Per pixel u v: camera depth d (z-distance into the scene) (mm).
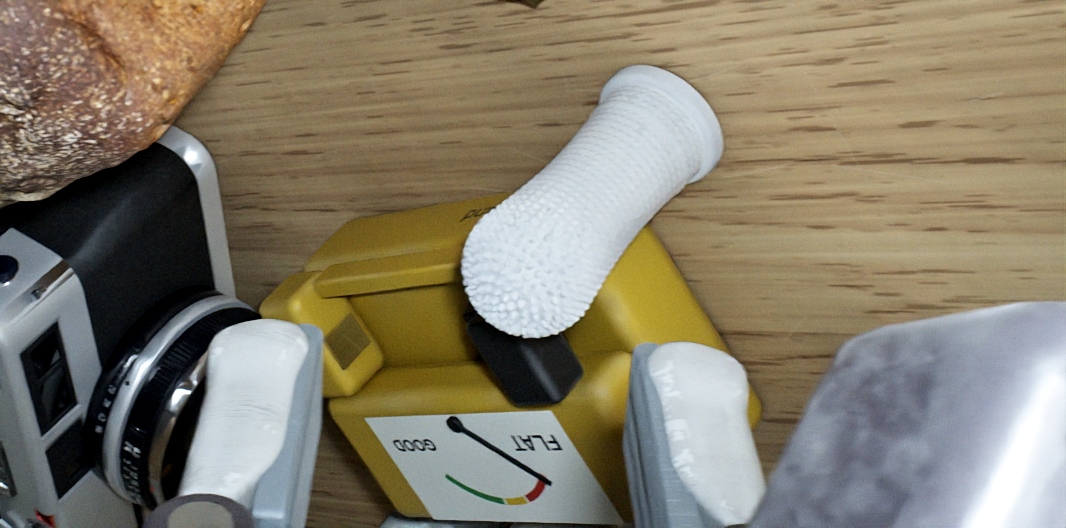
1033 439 79
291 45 424
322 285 417
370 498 518
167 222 463
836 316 364
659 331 376
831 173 344
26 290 436
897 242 343
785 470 97
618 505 380
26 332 434
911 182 333
